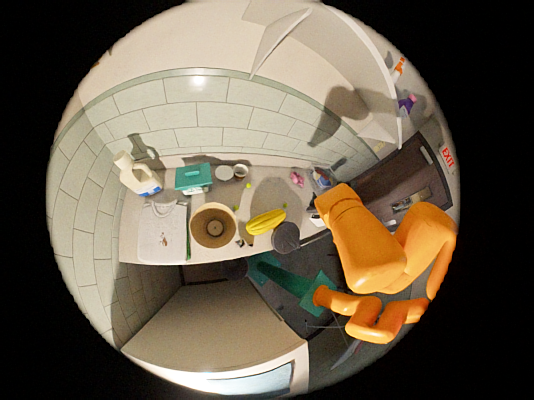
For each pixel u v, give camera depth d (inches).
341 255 3.70
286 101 11.28
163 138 12.10
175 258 11.08
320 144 20.81
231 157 20.20
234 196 19.53
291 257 51.30
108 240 7.23
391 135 9.01
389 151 24.39
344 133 17.33
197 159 18.28
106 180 8.11
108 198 8.60
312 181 28.27
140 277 11.82
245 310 15.39
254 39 3.56
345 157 27.18
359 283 1.99
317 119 14.32
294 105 11.91
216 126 13.55
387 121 6.67
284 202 22.12
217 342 6.39
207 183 15.40
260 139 17.84
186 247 12.66
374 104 6.38
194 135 13.83
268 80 8.28
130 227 11.07
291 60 5.84
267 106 11.91
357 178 47.64
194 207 16.53
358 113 11.84
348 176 45.08
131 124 7.40
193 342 5.39
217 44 3.59
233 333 8.69
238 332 8.95
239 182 21.12
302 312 36.75
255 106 11.72
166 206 14.05
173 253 11.36
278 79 8.32
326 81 7.77
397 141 7.88
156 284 15.92
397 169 23.96
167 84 5.76
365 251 2.39
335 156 26.14
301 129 16.50
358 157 27.79
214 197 18.34
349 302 7.42
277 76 7.94
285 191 23.50
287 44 3.96
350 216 4.29
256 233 15.25
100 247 5.17
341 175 41.83
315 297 12.99
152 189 13.72
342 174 40.80
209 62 5.31
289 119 14.35
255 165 24.33
